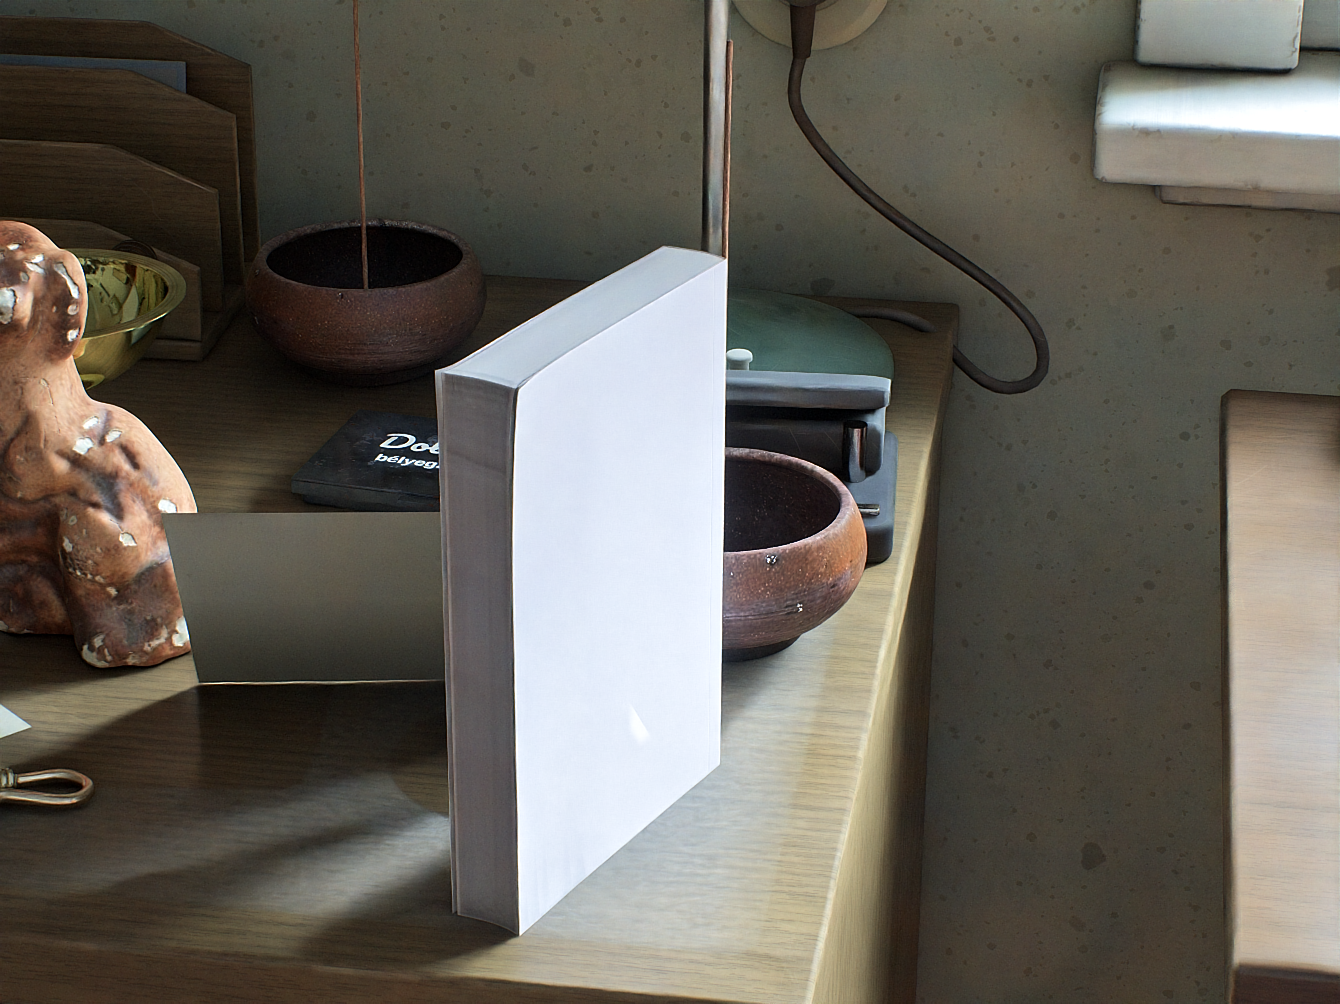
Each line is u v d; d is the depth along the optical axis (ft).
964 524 5.019
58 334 3.561
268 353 4.577
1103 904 5.280
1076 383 4.882
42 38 4.730
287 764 3.430
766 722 3.526
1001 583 5.053
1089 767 5.171
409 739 3.484
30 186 4.592
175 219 4.585
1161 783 5.162
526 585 2.960
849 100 4.746
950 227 4.806
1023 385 4.713
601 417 3.020
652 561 3.184
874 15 4.656
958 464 4.975
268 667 3.579
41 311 3.550
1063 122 4.704
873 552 3.904
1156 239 4.759
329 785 3.387
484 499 2.923
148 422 4.331
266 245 4.508
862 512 3.926
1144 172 4.384
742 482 3.849
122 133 4.667
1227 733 3.464
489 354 2.927
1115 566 5.006
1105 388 4.878
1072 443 4.927
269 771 3.415
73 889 3.185
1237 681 3.559
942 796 5.242
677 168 4.840
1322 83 4.544
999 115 4.716
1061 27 4.642
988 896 5.311
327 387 4.455
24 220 4.488
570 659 3.075
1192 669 5.062
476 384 2.875
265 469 4.182
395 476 4.059
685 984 3.028
